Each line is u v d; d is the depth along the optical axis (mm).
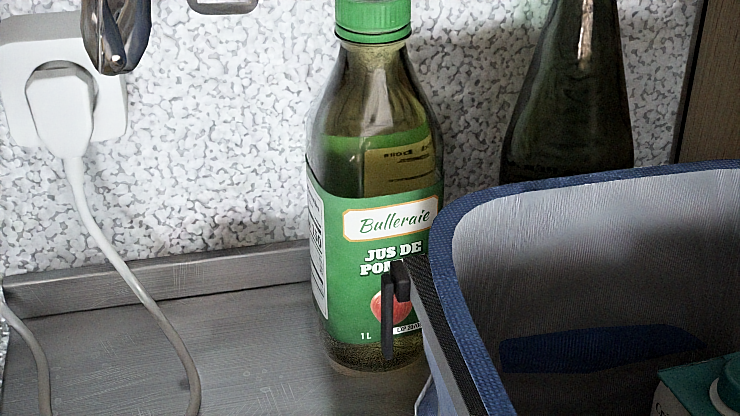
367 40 504
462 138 670
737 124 624
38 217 634
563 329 446
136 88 602
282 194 663
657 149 710
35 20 556
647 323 455
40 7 564
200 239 668
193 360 621
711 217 425
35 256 648
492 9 624
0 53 531
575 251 421
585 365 459
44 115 533
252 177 651
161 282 665
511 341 442
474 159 681
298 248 675
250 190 656
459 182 688
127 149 622
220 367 615
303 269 684
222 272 671
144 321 655
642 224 421
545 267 422
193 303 671
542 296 431
